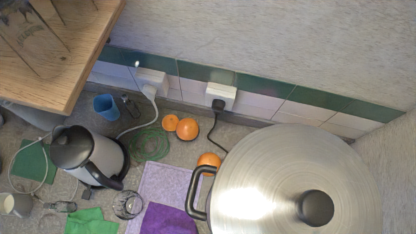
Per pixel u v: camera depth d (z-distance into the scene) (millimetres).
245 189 295
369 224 287
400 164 523
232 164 314
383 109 544
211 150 786
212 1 384
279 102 636
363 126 649
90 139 559
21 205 642
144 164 760
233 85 607
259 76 548
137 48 558
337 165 309
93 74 728
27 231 665
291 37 419
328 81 511
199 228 697
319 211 254
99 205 708
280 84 555
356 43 390
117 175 713
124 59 605
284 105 646
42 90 314
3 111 806
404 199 482
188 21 440
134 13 448
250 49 475
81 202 708
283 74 527
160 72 621
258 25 411
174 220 690
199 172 395
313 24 378
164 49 539
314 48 430
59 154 538
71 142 549
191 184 387
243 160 314
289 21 386
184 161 769
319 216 253
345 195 291
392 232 490
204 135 804
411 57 379
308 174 299
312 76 509
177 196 725
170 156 773
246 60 511
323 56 443
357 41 385
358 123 640
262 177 298
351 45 398
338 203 287
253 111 725
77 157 539
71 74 325
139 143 785
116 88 778
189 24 447
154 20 456
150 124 811
